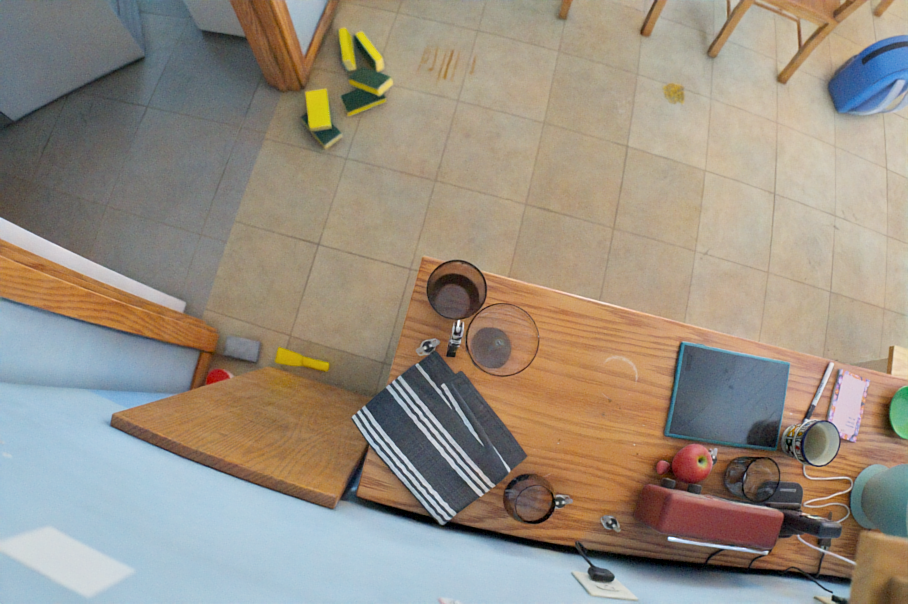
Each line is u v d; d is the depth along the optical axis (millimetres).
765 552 769
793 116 2058
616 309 1012
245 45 2119
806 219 1950
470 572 693
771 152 2017
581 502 928
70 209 1960
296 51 1869
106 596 332
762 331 1848
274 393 1455
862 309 1861
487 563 756
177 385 1624
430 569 668
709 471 881
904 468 821
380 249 1923
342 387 1813
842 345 1828
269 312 1871
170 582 401
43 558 342
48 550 358
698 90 2077
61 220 1949
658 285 1892
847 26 2189
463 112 2044
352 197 1967
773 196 1972
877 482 846
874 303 1866
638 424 961
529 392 977
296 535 663
